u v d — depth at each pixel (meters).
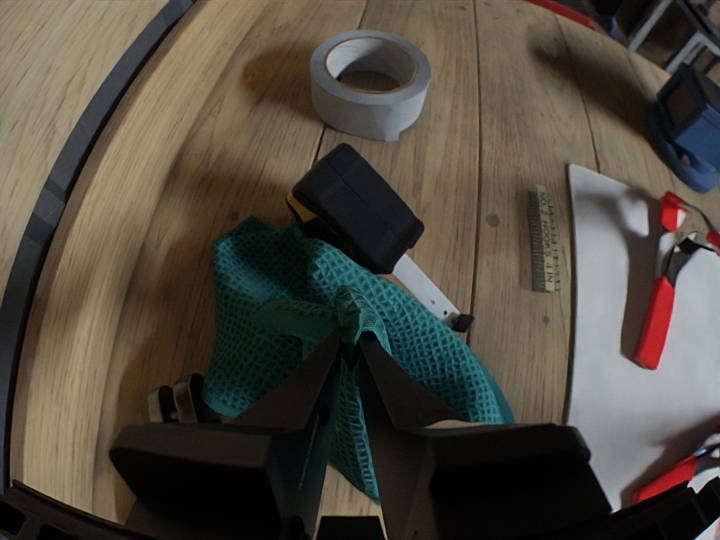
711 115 0.248
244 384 0.206
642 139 0.356
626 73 0.401
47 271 0.172
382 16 0.377
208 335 0.258
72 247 0.184
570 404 0.254
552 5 0.455
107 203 0.214
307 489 0.073
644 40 1.413
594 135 0.345
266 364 0.207
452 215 0.298
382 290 0.223
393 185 0.302
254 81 0.332
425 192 0.302
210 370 0.218
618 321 0.277
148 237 0.277
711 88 0.253
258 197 0.292
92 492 0.208
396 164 0.309
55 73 0.125
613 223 0.307
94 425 0.221
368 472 0.168
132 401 0.237
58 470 0.169
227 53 0.329
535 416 0.253
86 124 0.202
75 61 0.136
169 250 0.275
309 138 0.312
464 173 0.311
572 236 0.301
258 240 0.265
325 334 0.131
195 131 0.310
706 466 0.217
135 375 0.244
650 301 0.273
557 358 0.268
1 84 0.091
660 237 0.304
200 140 0.307
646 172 0.338
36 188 0.140
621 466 0.237
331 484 0.232
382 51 0.314
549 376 0.263
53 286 0.171
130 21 0.167
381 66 0.333
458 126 0.327
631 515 0.051
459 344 0.235
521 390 0.259
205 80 0.305
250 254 0.260
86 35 0.135
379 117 0.284
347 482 0.233
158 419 0.211
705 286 0.297
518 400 0.257
